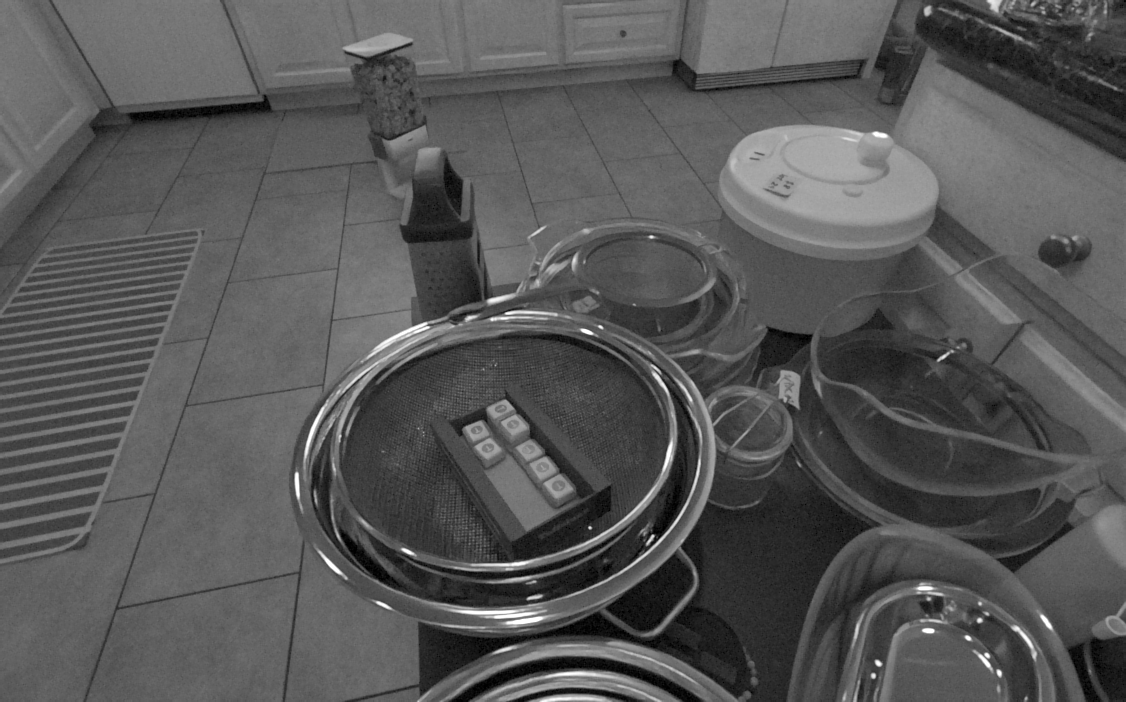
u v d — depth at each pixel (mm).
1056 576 383
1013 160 537
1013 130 536
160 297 1669
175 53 2300
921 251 665
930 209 568
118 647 1003
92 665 983
